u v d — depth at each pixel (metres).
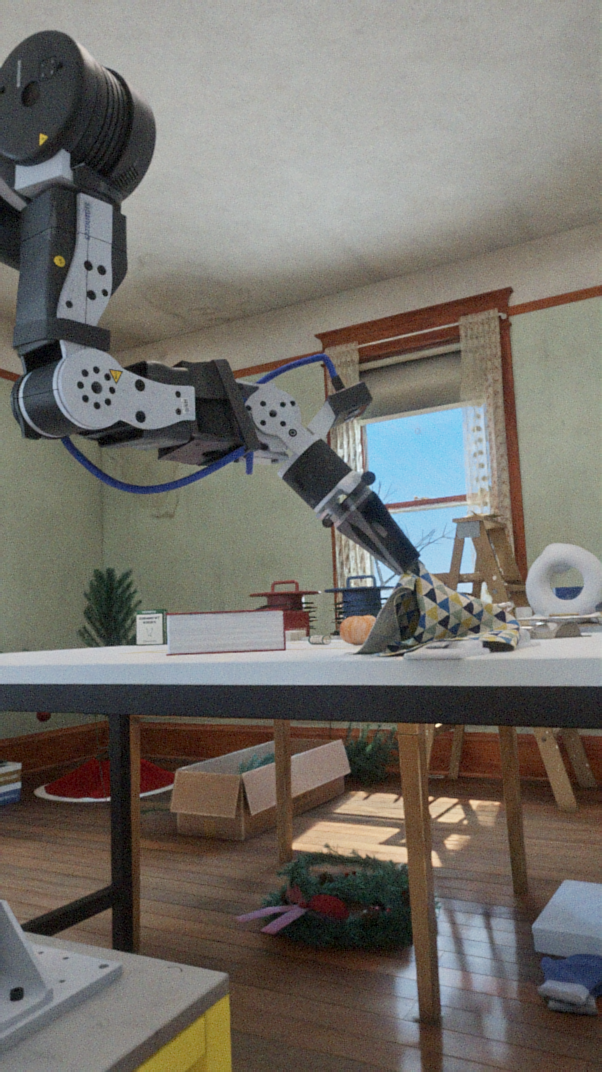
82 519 4.899
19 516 4.456
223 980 0.645
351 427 4.257
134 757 1.888
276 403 0.730
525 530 3.717
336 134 2.930
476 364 3.924
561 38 2.488
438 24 2.408
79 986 0.618
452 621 0.746
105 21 2.343
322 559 4.242
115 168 0.607
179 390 0.634
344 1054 1.370
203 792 2.838
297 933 1.842
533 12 2.376
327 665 0.693
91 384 0.586
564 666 0.590
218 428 0.674
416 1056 1.354
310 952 1.802
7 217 0.650
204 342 4.761
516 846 2.139
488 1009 1.506
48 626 4.573
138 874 1.872
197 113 2.778
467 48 2.515
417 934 1.490
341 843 2.683
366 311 4.231
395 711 0.667
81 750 4.688
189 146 2.966
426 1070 1.311
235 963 1.759
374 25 2.402
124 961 0.685
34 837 2.931
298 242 3.745
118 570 4.956
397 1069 1.317
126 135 0.603
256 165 3.106
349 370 4.183
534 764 3.593
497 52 2.538
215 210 3.428
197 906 2.131
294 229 3.620
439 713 0.647
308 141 2.965
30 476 4.556
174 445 0.669
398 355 4.139
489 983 1.613
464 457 3.845
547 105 2.813
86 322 0.580
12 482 4.434
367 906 2.079
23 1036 0.560
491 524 3.458
